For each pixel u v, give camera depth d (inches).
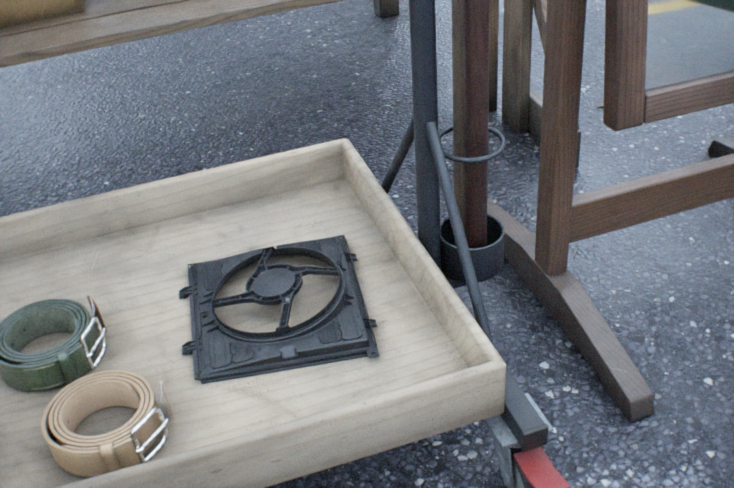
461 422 35.84
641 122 40.35
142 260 44.70
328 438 33.68
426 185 40.21
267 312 41.28
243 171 47.30
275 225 46.59
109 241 46.06
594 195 46.26
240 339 39.05
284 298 40.04
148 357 39.19
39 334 40.36
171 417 36.36
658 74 39.97
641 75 39.24
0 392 37.73
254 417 36.23
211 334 39.76
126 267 44.30
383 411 33.93
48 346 39.95
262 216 47.27
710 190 48.58
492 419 37.58
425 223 41.40
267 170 47.77
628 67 38.83
